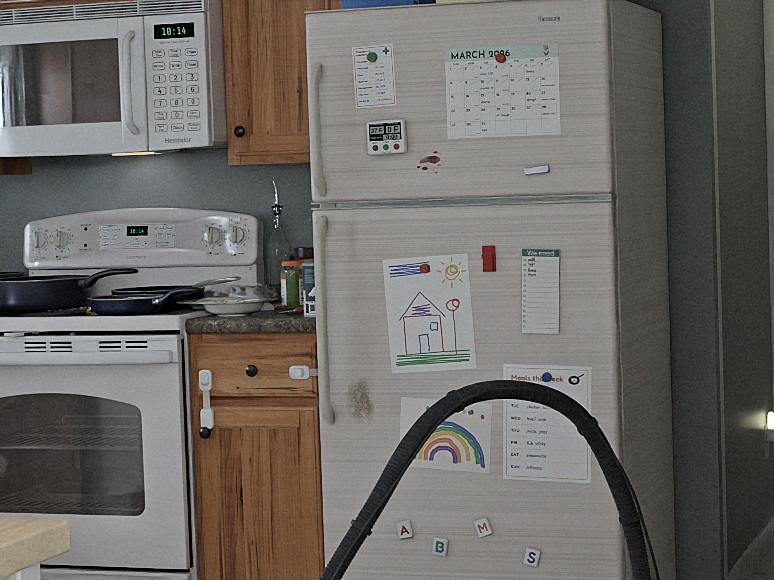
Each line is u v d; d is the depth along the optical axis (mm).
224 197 5841
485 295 4813
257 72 5444
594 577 4772
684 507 5473
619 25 4818
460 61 4795
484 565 4856
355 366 4928
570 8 4703
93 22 5455
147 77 5419
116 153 5830
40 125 5528
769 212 6772
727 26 5975
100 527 5290
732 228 6003
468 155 4804
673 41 5402
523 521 4818
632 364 4903
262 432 5176
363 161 4888
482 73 4780
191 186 5872
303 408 5133
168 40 5398
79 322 5285
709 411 5435
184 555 5218
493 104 4776
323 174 4923
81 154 5494
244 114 5456
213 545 5232
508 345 4803
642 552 3381
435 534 4891
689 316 5436
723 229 5836
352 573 4965
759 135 6600
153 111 5421
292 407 5144
